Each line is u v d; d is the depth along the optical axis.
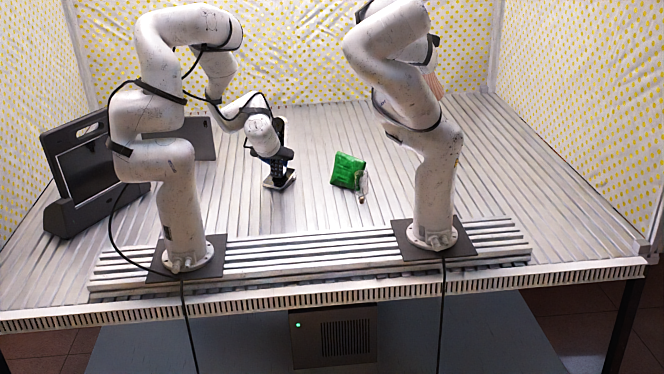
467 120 2.142
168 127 1.216
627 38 1.440
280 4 2.173
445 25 2.261
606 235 1.451
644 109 1.394
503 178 1.735
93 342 2.449
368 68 1.066
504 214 1.568
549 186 1.685
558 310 2.484
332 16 2.210
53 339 2.478
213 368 1.988
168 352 2.066
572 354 2.259
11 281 1.399
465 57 2.332
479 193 1.672
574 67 1.715
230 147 2.033
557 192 1.646
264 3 2.167
